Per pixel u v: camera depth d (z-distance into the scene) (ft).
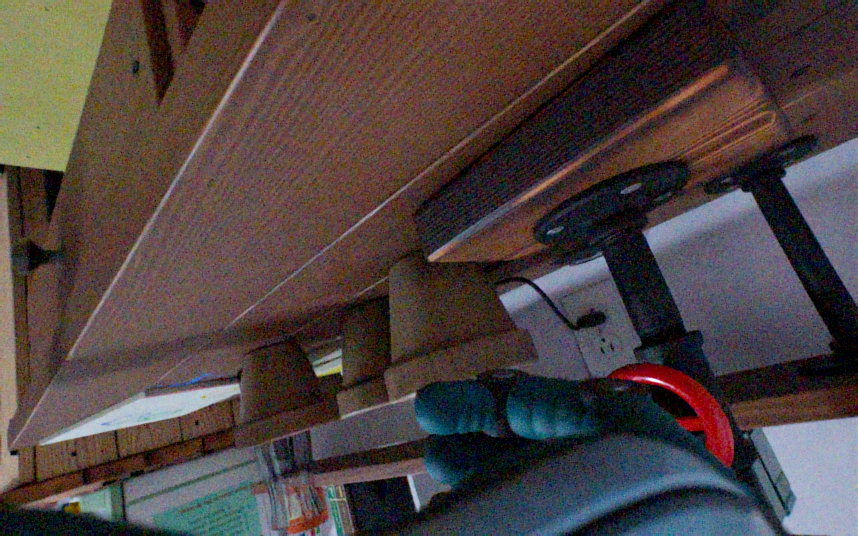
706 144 0.582
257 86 0.400
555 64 0.500
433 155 0.617
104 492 2.668
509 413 0.280
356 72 0.421
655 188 0.649
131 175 0.616
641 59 0.463
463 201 0.667
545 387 0.273
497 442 0.307
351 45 0.388
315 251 0.829
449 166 0.664
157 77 0.605
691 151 0.591
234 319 1.115
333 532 3.036
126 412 1.856
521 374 0.303
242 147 0.476
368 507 2.133
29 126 1.496
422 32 0.397
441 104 0.510
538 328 1.952
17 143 1.550
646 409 0.213
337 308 1.320
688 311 1.548
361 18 0.364
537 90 0.540
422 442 2.160
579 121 0.519
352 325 1.330
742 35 0.558
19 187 2.797
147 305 0.833
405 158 0.603
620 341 1.693
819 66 0.716
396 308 0.991
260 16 0.351
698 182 0.751
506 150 0.602
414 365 0.879
